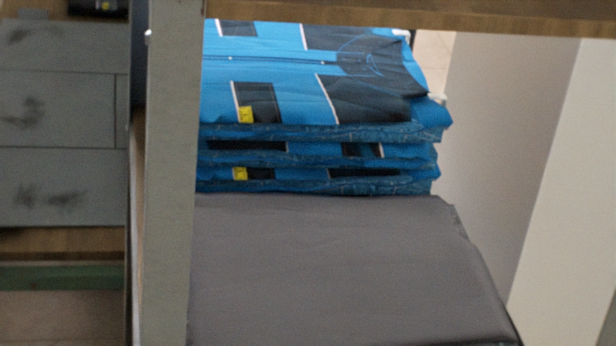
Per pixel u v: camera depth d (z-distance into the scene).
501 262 1.698
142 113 1.351
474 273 0.983
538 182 1.532
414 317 0.911
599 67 1.411
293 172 1.106
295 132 1.070
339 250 0.978
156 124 0.597
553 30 0.631
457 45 2.181
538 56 1.585
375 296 0.928
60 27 2.307
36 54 2.183
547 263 1.600
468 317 0.922
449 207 1.089
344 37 1.254
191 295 0.899
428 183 1.153
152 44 0.567
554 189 1.522
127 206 1.421
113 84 2.127
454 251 1.008
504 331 0.914
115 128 1.989
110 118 2.010
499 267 1.708
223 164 1.076
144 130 1.316
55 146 1.894
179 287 0.669
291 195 1.051
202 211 0.999
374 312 0.908
